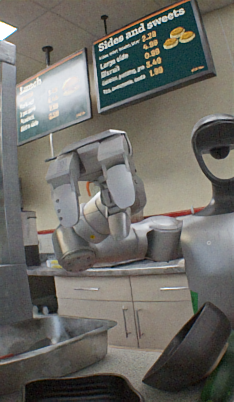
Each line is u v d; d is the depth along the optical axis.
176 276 1.750
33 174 3.424
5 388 0.305
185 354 0.289
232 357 0.317
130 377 0.387
